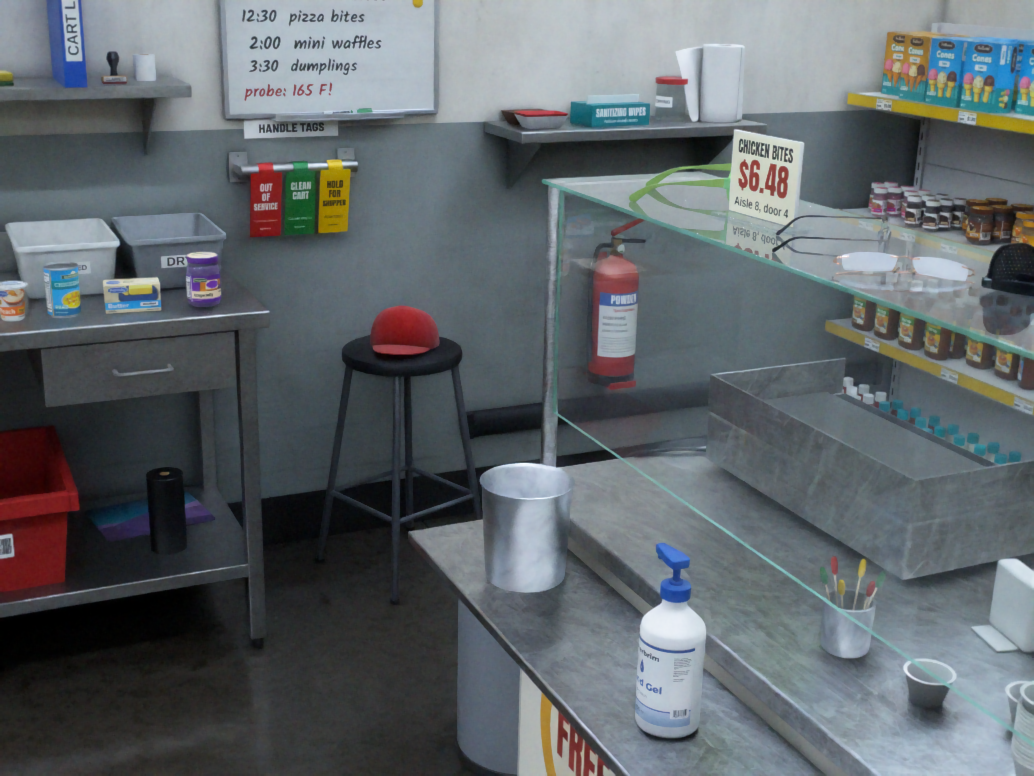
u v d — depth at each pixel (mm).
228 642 3359
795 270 1393
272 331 3734
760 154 1623
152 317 2983
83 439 3599
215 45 3444
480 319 3995
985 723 1413
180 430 3706
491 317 4009
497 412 4089
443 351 3590
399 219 3794
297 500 3914
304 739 2951
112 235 3199
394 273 3836
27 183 3351
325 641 3375
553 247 1941
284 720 3023
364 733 2979
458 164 3821
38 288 3101
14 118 3294
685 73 3897
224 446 3773
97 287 3157
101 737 2941
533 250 4002
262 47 3480
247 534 3233
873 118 4384
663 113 4051
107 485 3664
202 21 3413
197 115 3476
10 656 3269
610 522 1898
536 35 3805
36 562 3094
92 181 3415
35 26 3254
